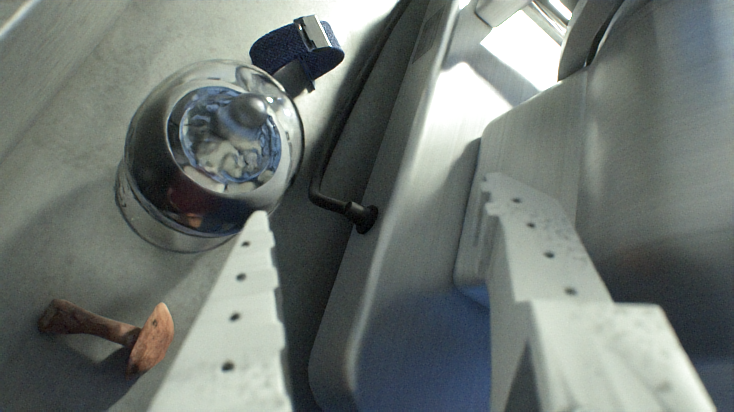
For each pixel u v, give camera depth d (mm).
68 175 252
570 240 94
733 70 175
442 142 312
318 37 304
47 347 227
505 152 291
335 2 392
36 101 232
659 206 169
